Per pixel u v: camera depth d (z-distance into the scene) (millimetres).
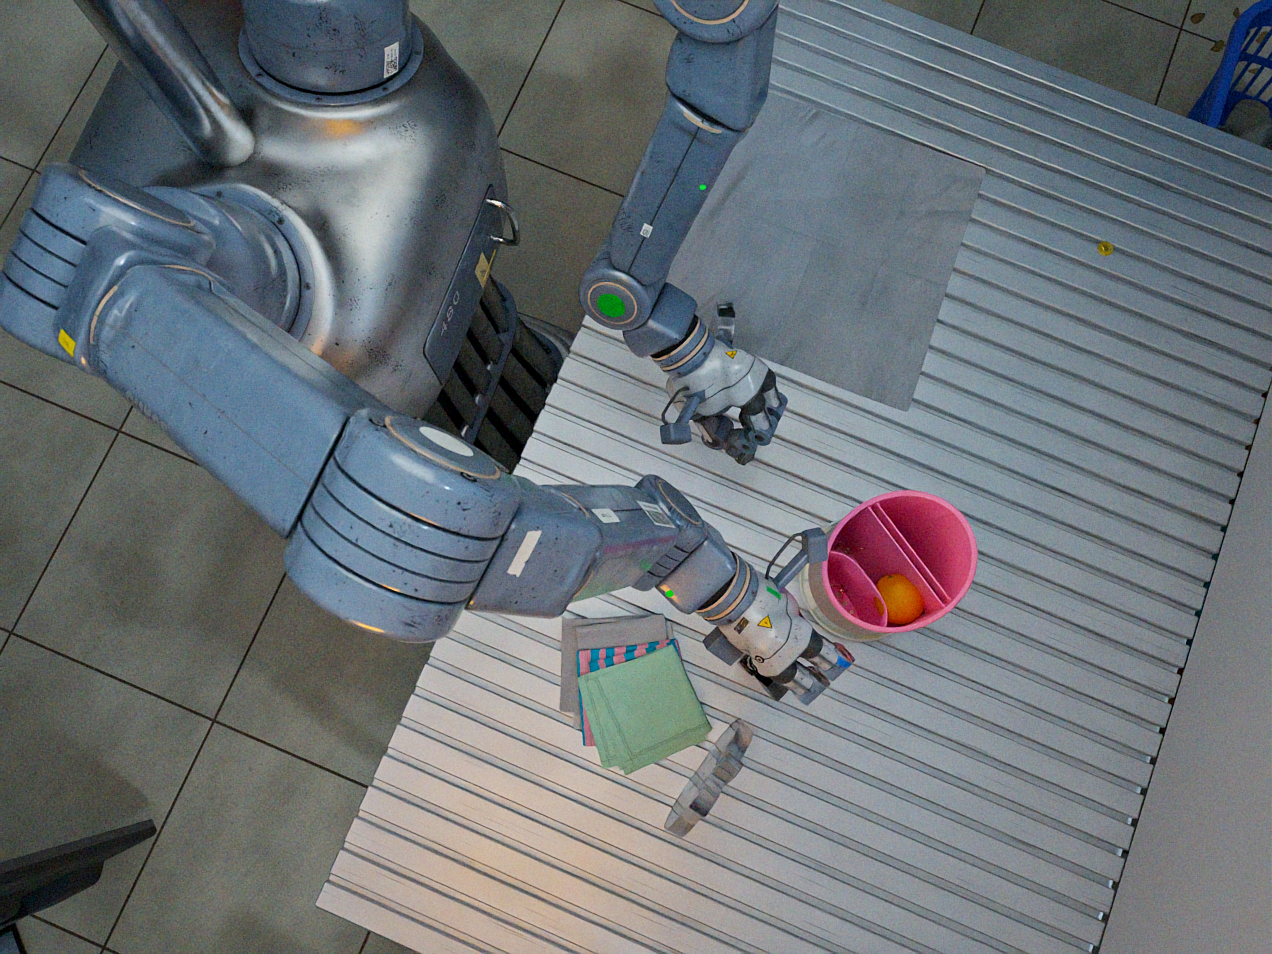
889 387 1216
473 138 938
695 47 720
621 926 1090
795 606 861
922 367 1223
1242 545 1144
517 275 1989
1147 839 1091
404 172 894
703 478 1189
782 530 1179
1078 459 1205
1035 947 1094
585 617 1154
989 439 1207
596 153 2046
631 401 1206
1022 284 1248
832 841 1111
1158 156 1295
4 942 1711
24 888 1455
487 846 1101
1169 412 1222
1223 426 1217
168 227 661
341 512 490
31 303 648
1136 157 1286
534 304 1978
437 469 484
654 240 857
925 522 1048
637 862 1113
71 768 1784
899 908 1099
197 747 1796
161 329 582
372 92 881
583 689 1124
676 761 1124
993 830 1129
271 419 533
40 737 1793
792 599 864
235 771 1790
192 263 642
